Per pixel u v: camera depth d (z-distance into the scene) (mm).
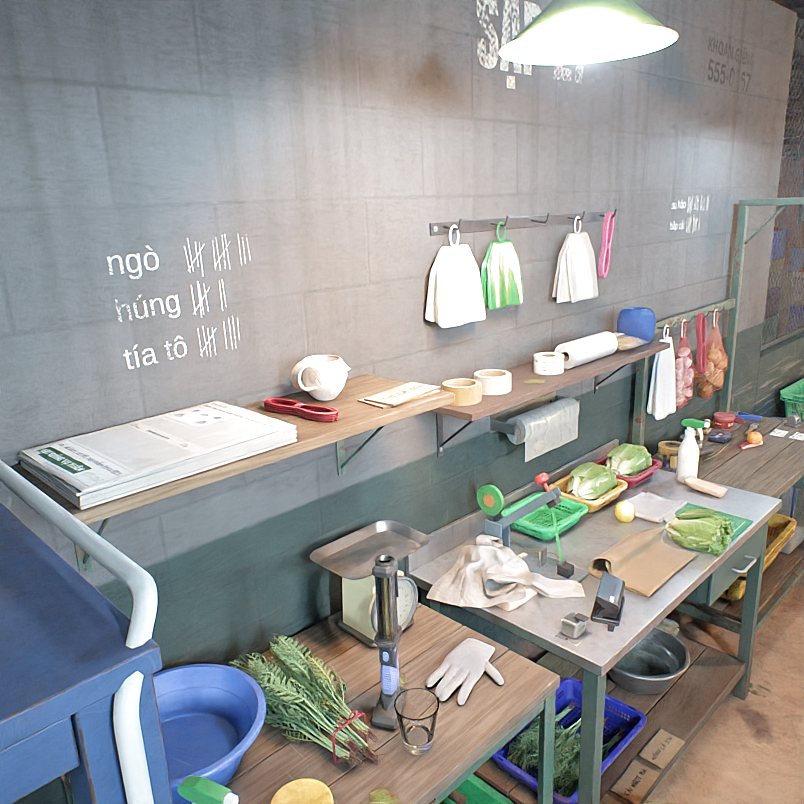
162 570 1421
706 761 2250
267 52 1389
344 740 1275
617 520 2222
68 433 1241
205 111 1318
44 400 1202
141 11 1205
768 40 3130
